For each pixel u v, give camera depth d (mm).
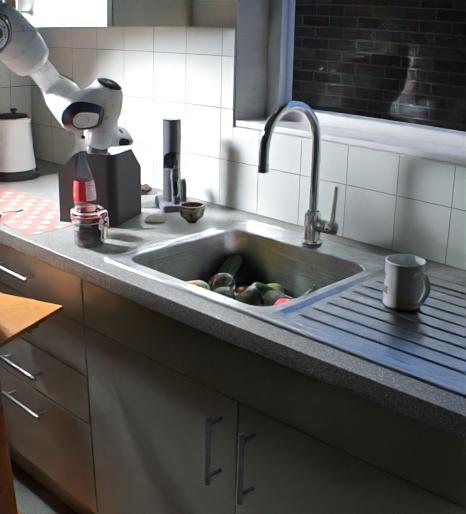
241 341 1354
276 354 1298
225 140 2126
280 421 1393
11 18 1573
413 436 1177
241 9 2002
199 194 2253
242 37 2032
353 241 1878
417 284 1427
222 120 2116
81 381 1867
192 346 1520
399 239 1792
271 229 1955
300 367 1265
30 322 1680
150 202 2213
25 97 2780
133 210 2036
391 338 1323
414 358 1245
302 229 1971
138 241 1835
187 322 1450
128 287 1561
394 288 1434
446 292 1545
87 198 1857
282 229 1956
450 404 1086
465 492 1127
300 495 1395
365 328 1364
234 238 1944
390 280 1437
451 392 1121
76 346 1844
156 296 1500
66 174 1939
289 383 1349
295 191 1988
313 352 1254
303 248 1811
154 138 2341
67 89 1855
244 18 2019
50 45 2635
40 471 2322
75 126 1841
